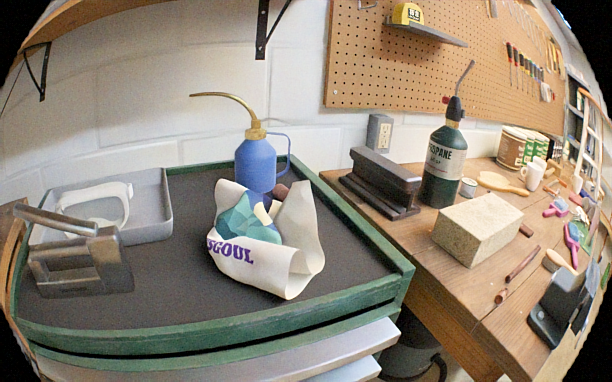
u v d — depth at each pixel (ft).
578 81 4.004
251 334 1.029
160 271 1.186
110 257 0.938
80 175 1.815
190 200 1.749
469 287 1.399
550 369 2.570
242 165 1.791
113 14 1.371
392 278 1.226
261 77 2.108
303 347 1.059
